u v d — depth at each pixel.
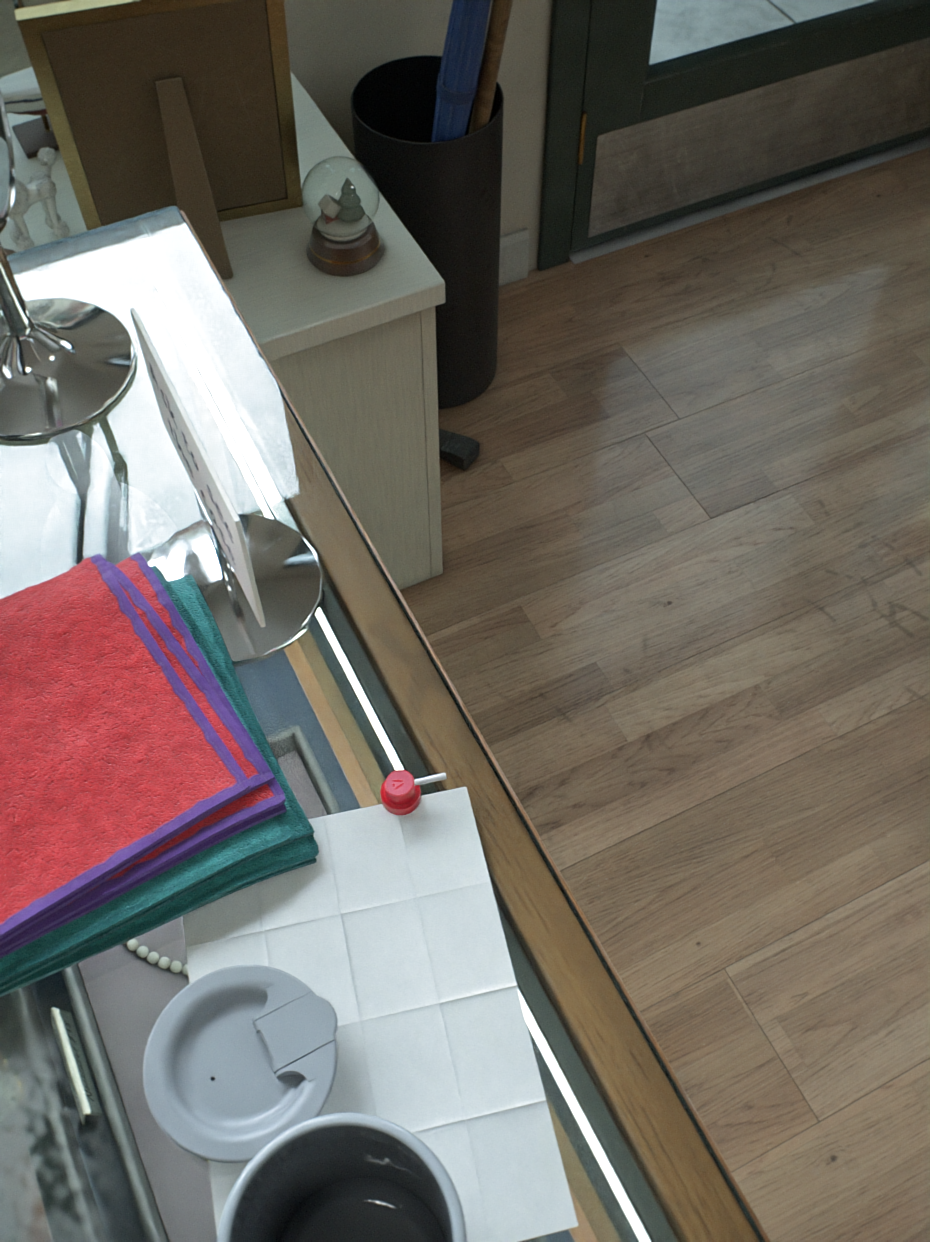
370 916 0.491
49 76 1.083
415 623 0.581
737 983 1.398
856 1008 1.381
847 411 1.906
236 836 0.492
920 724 1.589
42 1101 0.450
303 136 1.400
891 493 1.811
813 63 2.023
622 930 1.434
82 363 0.654
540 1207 0.430
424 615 1.688
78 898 0.472
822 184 2.230
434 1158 0.353
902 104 2.199
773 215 2.178
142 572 0.558
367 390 1.371
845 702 1.608
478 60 1.420
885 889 1.461
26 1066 0.457
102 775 0.497
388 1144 0.371
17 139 1.394
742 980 1.400
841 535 1.767
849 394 1.927
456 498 1.806
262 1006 0.460
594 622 1.681
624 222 2.108
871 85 2.124
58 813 0.487
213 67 1.127
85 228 1.308
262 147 1.234
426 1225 0.420
